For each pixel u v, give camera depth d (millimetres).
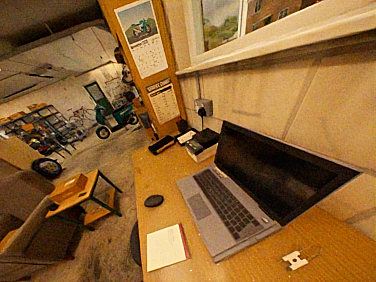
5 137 2452
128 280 902
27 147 2645
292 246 292
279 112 331
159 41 658
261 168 325
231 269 296
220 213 386
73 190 1062
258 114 393
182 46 696
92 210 1312
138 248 606
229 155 440
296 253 274
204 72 546
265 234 312
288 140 343
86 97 6154
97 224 1404
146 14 583
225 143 445
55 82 5445
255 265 288
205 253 336
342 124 236
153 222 459
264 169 317
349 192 273
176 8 597
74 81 5648
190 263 330
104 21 2023
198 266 320
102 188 1927
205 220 386
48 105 5592
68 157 3875
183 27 648
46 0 1619
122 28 582
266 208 341
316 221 311
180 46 692
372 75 185
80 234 1375
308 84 255
